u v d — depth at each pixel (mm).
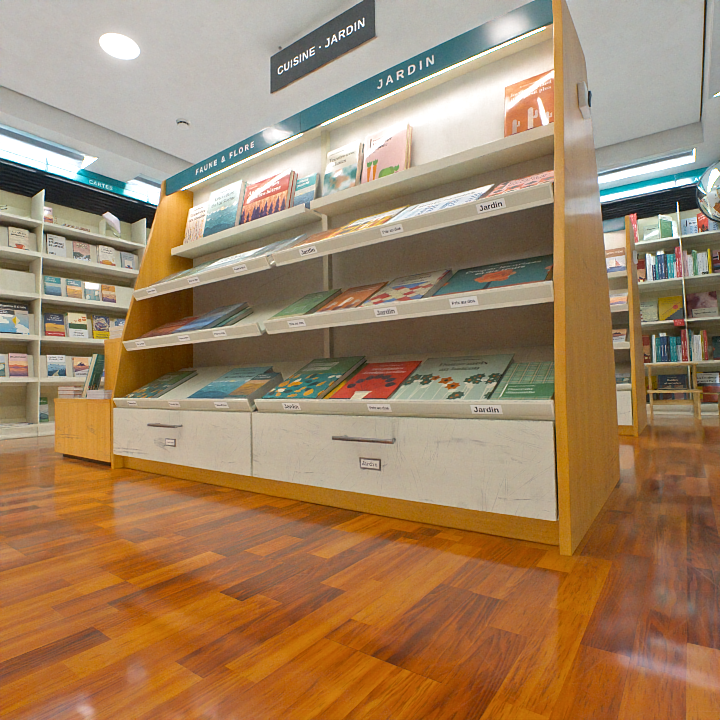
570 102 1218
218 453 1633
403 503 1244
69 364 3879
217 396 1698
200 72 2994
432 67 1466
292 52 2715
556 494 974
